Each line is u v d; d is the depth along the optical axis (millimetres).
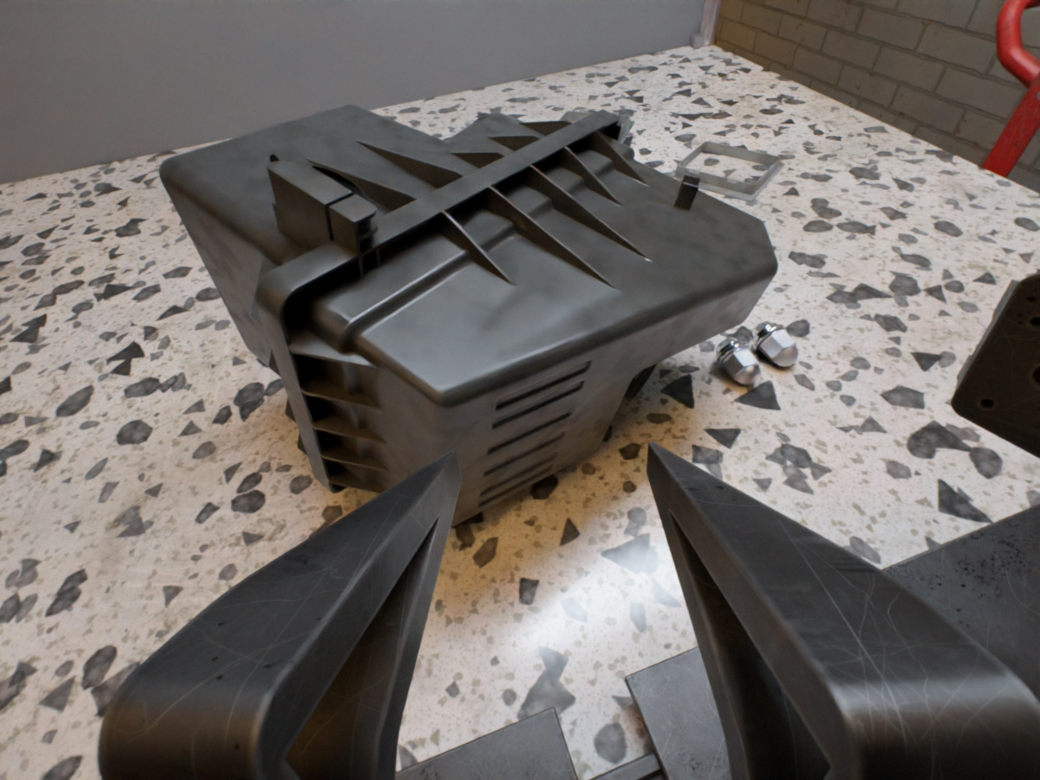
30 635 303
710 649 93
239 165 273
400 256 237
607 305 244
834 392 378
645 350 266
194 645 65
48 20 643
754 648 90
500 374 208
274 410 408
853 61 1559
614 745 246
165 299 521
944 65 1334
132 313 509
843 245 496
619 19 857
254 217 247
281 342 211
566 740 249
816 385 384
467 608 294
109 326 497
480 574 307
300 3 710
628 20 862
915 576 262
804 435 355
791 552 76
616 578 299
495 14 794
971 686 52
